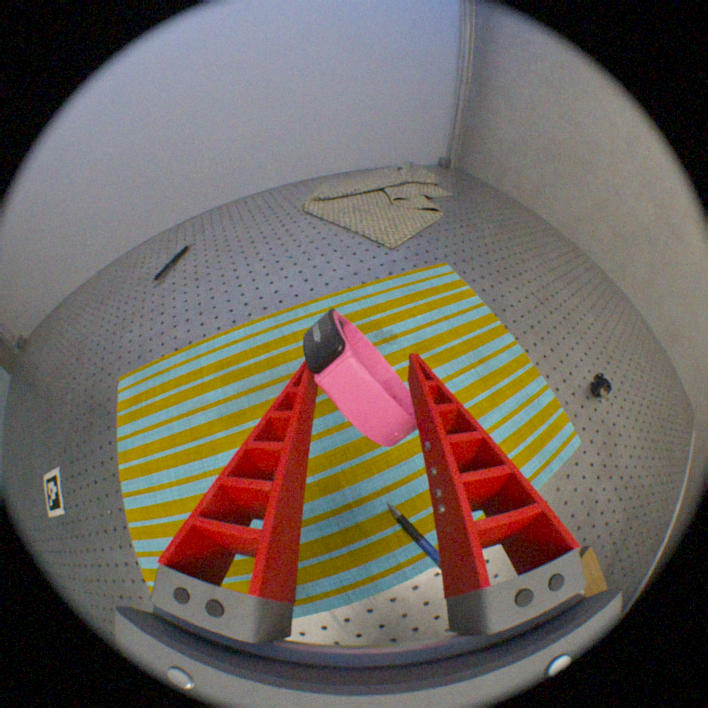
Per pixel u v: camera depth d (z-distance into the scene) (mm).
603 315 373
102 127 202
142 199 438
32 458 179
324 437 261
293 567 56
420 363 110
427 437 86
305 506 221
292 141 542
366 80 444
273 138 510
